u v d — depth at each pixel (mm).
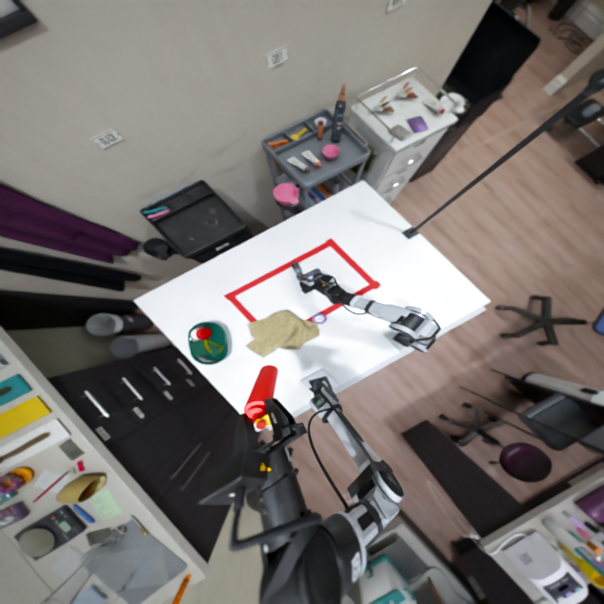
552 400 1123
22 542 616
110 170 632
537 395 1407
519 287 1612
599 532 750
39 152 516
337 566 171
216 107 614
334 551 180
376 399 1555
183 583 621
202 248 756
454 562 1483
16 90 415
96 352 1354
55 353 1159
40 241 700
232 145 750
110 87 473
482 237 1637
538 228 1643
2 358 676
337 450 1531
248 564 1118
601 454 812
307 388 723
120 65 450
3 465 651
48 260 758
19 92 419
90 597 638
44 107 453
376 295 744
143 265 1155
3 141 470
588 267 1624
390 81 827
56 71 417
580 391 1239
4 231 618
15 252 682
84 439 668
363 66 716
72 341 1285
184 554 646
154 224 765
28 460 663
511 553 759
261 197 1108
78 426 678
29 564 642
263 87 626
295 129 755
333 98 773
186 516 733
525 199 1659
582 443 871
